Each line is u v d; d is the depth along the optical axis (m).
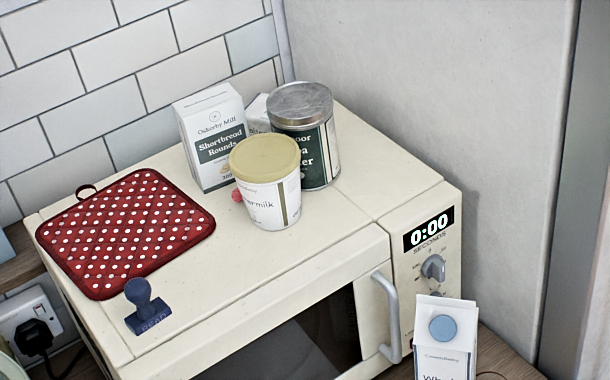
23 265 1.121
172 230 0.988
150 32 1.155
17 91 1.085
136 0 1.116
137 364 0.852
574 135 0.830
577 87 0.793
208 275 0.936
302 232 0.971
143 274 0.939
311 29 1.218
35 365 1.219
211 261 0.953
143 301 0.857
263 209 0.947
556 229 0.932
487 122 0.949
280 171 0.907
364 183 1.025
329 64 1.222
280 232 0.976
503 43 0.857
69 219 1.028
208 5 1.186
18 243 1.158
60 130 1.154
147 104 1.215
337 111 1.152
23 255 1.137
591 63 0.762
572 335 1.008
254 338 0.908
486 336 1.155
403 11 0.988
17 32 1.043
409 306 1.062
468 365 0.933
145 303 0.864
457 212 1.011
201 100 0.990
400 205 0.992
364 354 1.061
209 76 1.254
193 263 0.954
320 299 0.941
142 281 0.858
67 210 1.045
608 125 0.781
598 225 0.866
